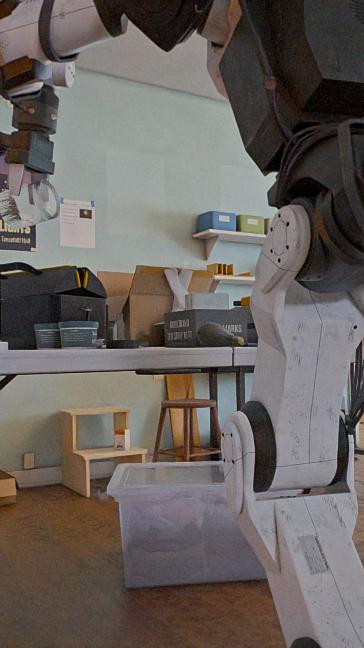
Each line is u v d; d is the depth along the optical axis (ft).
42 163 3.982
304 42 2.334
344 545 2.894
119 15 2.805
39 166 3.956
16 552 7.411
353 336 2.895
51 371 3.966
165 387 12.638
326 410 2.998
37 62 2.989
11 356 3.820
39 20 2.840
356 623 2.632
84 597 5.999
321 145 2.417
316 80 2.365
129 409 11.348
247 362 4.839
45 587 6.276
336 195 2.311
